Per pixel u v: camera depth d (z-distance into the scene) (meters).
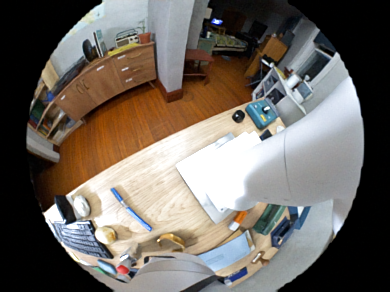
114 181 0.179
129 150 0.900
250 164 0.092
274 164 0.061
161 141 0.236
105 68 0.520
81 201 0.108
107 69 0.545
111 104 1.036
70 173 0.579
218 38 1.481
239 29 2.306
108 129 0.920
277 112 0.314
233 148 0.158
